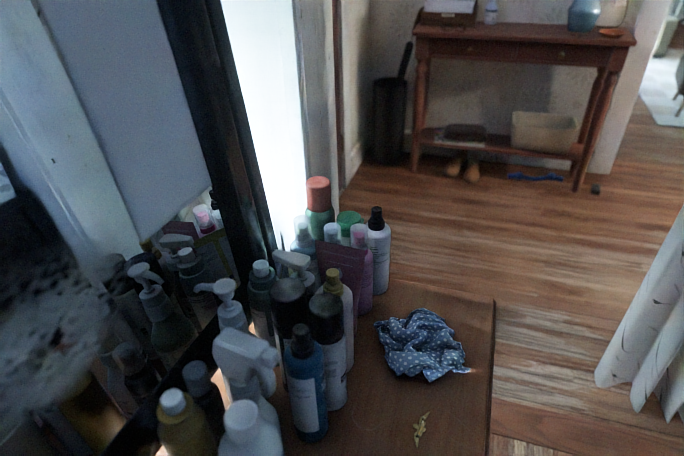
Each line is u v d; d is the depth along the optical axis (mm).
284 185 1058
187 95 488
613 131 2521
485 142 2591
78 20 363
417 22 2411
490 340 673
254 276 571
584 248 2112
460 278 1966
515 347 1658
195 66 481
